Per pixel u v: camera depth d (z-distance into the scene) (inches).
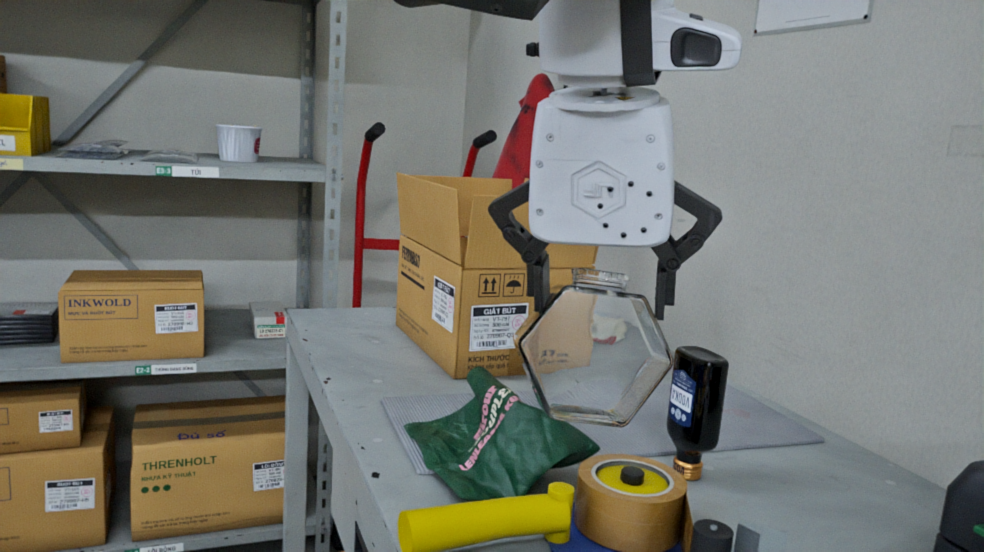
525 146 67.94
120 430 88.16
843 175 39.69
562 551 25.97
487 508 25.25
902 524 29.77
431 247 46.13
